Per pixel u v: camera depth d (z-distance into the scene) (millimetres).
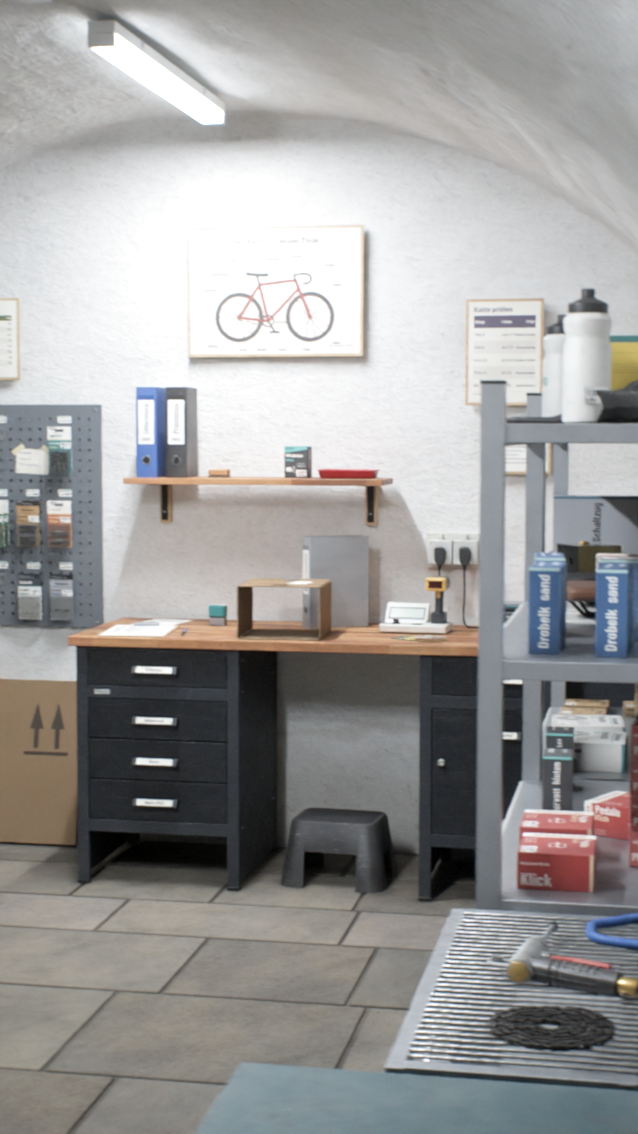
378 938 5348
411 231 6247
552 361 3300
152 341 6455
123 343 6476
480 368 6200
